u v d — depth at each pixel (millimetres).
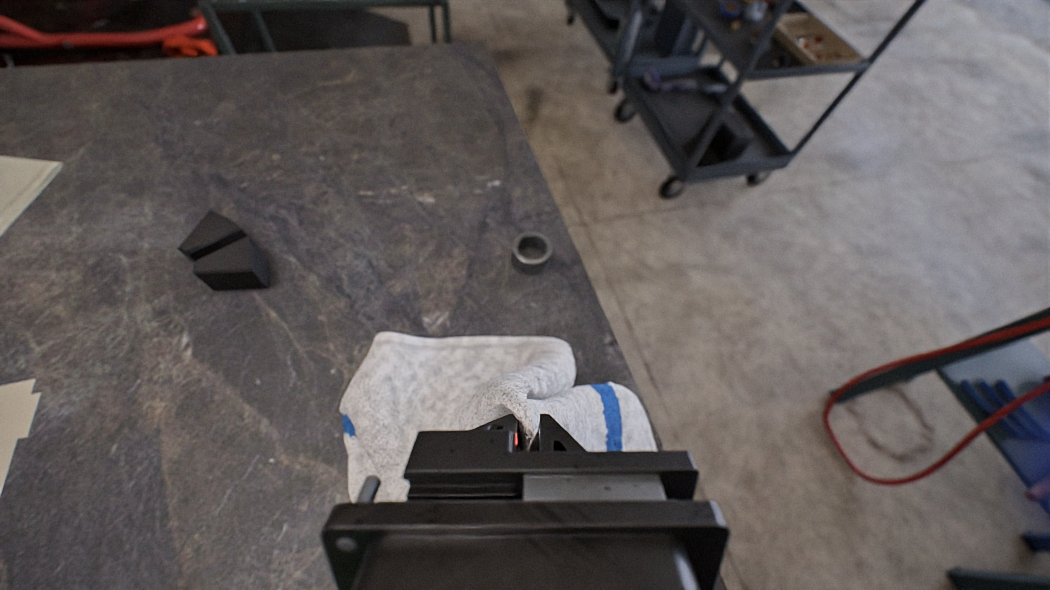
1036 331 754
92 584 237
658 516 104
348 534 102
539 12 2204
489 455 122
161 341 315
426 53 559
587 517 104
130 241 357
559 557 98
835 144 1865
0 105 423
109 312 322
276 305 341
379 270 370
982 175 1865
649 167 1637
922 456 1127
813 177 1720
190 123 440
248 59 509
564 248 407
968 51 2554
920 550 1000
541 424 170
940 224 1652
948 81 2312
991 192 1805
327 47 1604
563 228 421
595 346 354
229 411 294
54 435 274
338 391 310
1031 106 2266
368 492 116
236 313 334
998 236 1653
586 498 112
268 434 289
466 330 348
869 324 1346
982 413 868
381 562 97
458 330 348
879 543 998
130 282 337
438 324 348
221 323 328
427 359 325
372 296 355
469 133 482
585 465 119
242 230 344
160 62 487
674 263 1390
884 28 2595
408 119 483
